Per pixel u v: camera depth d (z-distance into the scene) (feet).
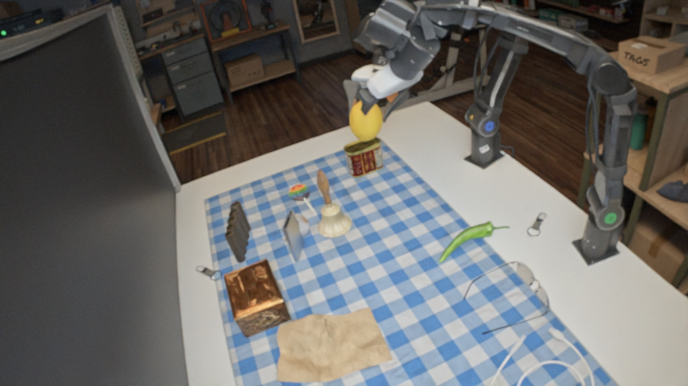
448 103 11.396
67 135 1.704
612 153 1.940
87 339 1.280
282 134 11.567
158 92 14.696
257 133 11.951
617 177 2.012
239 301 2.417
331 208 3.054
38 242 1.180
